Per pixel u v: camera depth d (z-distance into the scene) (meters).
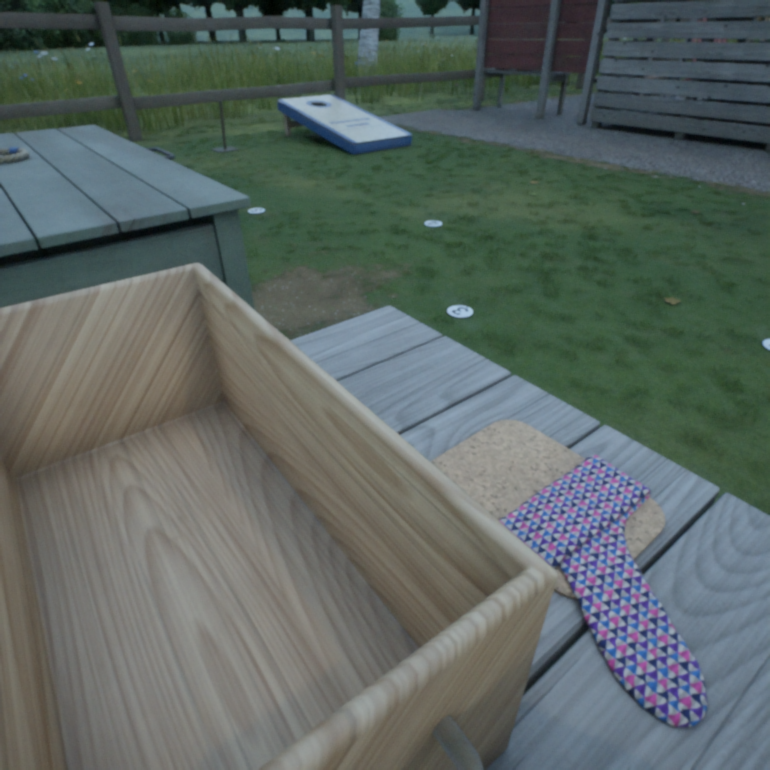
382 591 0.366
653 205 2.900
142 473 0.486
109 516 0.444
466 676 0.201
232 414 0.559
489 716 0.249
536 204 2.914
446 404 0.589
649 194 3.088
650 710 0.322
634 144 4.369
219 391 0.568
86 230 0.812
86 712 0.316
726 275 2.084
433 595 0.298
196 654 0.345
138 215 0.860
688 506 0.460
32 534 0.429
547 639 0.362
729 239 2.431
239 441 0.523
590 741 0.311
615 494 0.456
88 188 1.012
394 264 2.219
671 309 1.841
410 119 5.690
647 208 2.854
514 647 0.221
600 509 0.443
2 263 1.387
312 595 0.380
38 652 0.328
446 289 2.002
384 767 0.193
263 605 0.374
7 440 0.462
